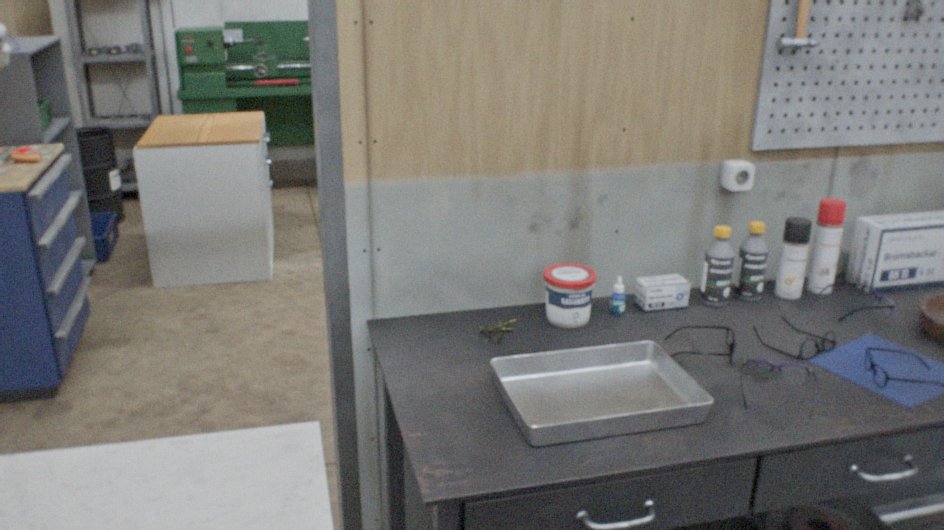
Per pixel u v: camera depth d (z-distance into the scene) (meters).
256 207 4.357
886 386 1.641
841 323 1.922
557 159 1.903
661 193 2.001
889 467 1.587
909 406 1.569
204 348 3.751
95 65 5.804
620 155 1.938
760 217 2.097
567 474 1.366
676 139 1.959
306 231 5.294
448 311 1.976
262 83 5.626
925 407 1.566
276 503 1.453
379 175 1.813
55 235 3.244
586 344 1.815
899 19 1.970
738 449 1.435
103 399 3.318
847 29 1.945
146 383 3.445
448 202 1.876
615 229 2.006
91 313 4.095
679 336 1.854
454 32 1.740
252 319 4.046
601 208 1.976
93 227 5.130
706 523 2.186
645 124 1.925
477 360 1.742
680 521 1.499
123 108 5.955
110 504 1.442
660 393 1.608
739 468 1.487
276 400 3.327
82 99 5.540
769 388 1.636
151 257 4.340
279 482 1.510
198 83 5.650
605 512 1.446
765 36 1.910
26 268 3.099
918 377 1.676
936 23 2.000
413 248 1.895
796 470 1.526
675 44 1.871
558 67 1.824
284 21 5.933
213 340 3.827
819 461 1.532
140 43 5.826
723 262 1.958
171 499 1.459
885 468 1.586
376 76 1.734
